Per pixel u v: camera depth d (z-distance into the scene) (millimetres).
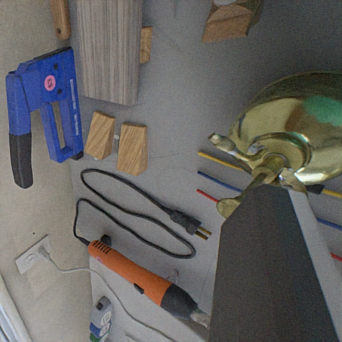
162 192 382
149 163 374
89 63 331
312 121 172
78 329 1144
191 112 290
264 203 56
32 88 357
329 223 235
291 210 53
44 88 373
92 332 790
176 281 455
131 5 252
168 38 270
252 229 54
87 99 408
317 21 186
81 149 476
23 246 651
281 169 181
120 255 506
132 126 355
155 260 477
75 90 412
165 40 273
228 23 192
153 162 367
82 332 1194
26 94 355
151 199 398
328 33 185
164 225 409
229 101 255
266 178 176
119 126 384
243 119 207
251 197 60
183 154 324
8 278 664
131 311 664
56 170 615
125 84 305
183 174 338
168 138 329
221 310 56
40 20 434
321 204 238
